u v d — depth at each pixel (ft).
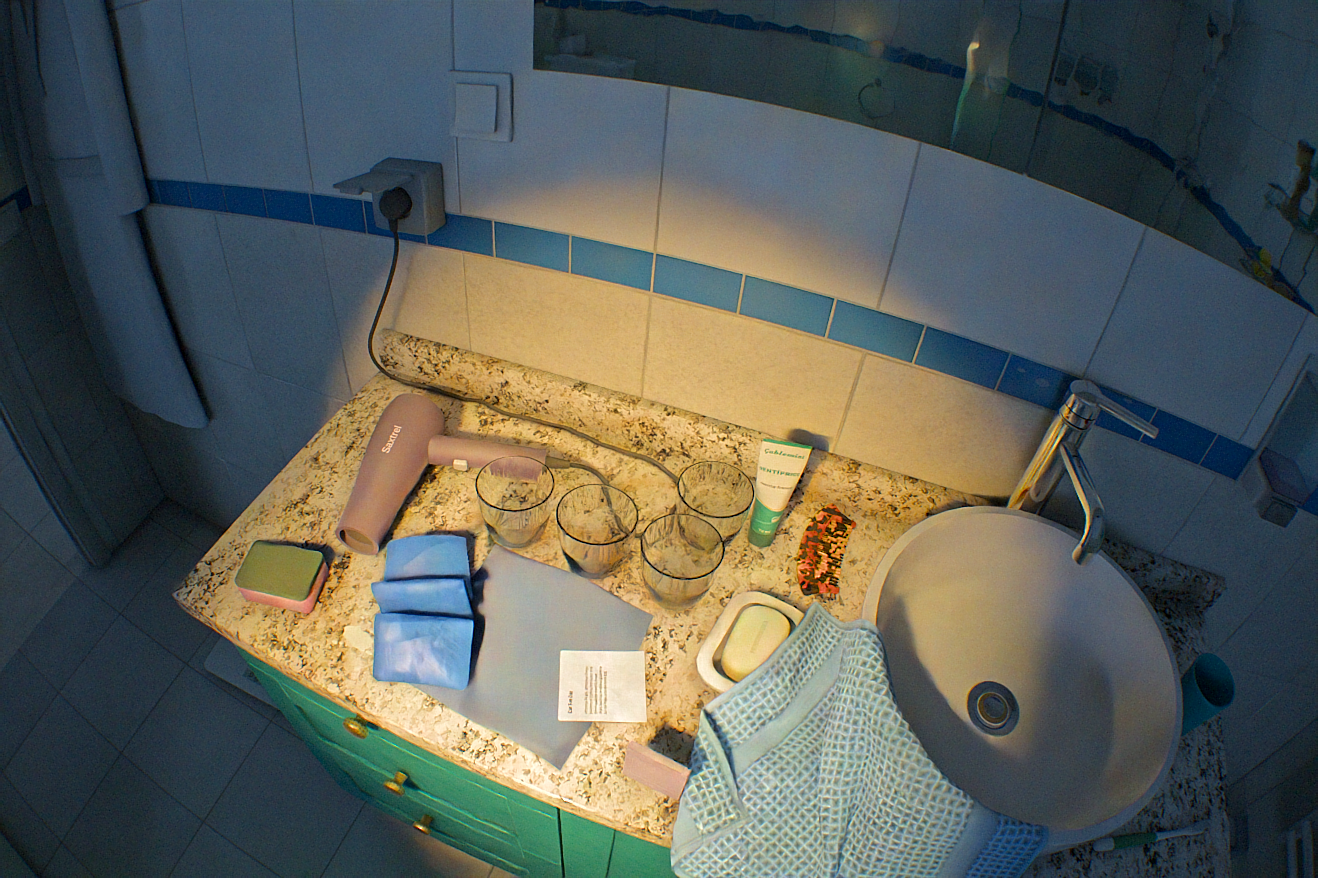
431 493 2.739
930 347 2.305
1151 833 1.610
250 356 3.857
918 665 2.145
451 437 2.739
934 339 2.279
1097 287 1.893
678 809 1.857
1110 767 1.729
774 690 2.074
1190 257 1.660
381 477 2.502
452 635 2.153
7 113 3.075
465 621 2.191
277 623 2.226
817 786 1.890
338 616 2.278
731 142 2.124
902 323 2.294
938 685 2.090
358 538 2.486
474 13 2.103
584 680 2.168
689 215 2.351
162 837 3.573
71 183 3.130
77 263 3.653
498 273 2.812
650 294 2.625
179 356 3.998
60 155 2.995
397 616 2.155
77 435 4.696
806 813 1.835
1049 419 2.266
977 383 2.310
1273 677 2.422
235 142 2.839
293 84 2.526
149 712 4.284
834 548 2.612
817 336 2.469
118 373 4.325
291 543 2.496
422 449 2.654
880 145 1.939
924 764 1.525
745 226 2.300
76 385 4.572
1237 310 1.660
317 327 3.449
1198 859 1.503
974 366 2.275
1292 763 2.479
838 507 2.793
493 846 3.268
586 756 1.975
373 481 2.486
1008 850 1.378
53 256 3.983
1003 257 1.990
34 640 4.500
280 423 4.176
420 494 2.732
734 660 2.131
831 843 1.651
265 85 2.571
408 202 2.558
